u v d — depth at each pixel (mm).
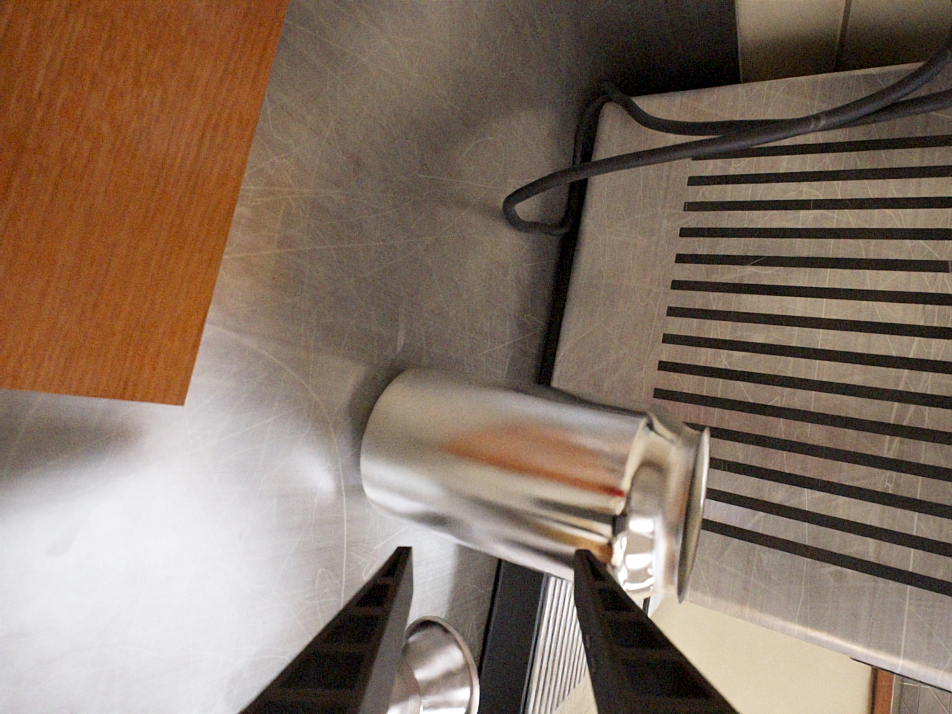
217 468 157
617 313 319
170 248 135
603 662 98
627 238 325
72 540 126
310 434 187
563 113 342
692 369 292
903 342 250
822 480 255
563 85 337
